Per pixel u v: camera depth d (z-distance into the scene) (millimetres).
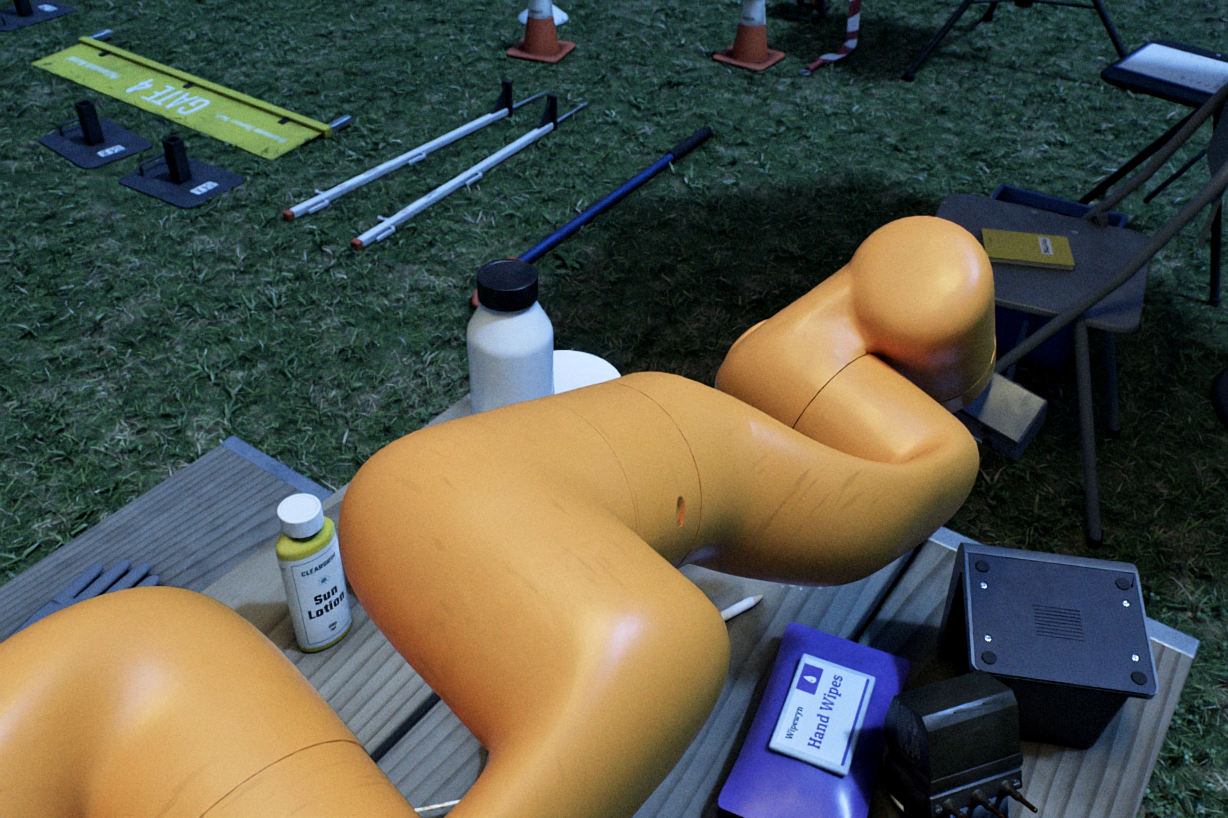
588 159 3252
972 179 3194
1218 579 1971
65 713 323
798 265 2798
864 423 538
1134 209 3068
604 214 2990
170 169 3064
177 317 2563
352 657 875
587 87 3675
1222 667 1815
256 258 2777
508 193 3055
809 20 4193
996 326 2471
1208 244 2920
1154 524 2079
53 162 3173
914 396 548
